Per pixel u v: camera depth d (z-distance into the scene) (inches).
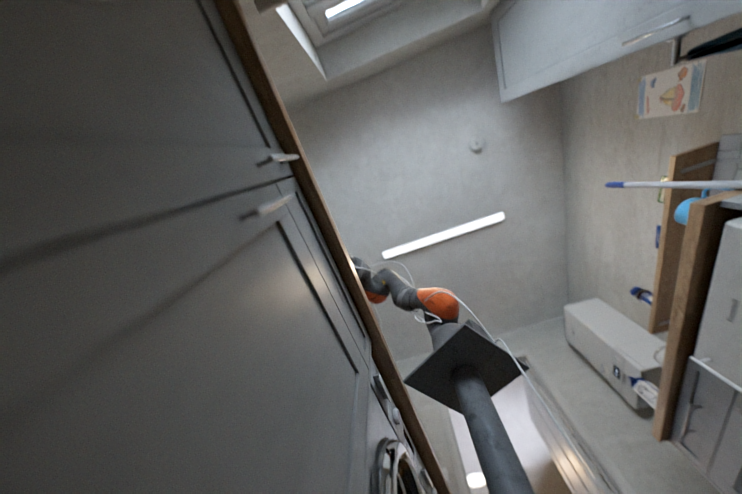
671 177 45.90
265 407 12.65
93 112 9.06
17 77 7.31
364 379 27.57
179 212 11.87
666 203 48.16
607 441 67.88
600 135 65.51
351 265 31.54
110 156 8.85
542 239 93.31
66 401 6.28
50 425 5.92
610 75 58.06
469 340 32.48
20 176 6.51
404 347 114.85
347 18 53.12
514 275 99.57
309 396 16.75
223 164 15.03
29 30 7.95
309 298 21.34
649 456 62.69
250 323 13.49
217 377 10.57
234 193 16.49
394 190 85.67
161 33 13.81
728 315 29.76
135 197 9.26
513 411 133.75
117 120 9.83
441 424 86.66
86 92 9.04
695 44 42.42
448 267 97.96
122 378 7.49
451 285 101.34
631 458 63.48
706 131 44.56
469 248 94.68
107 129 9.35
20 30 7.73
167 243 9.92
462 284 101.17
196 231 11.50
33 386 5.67
